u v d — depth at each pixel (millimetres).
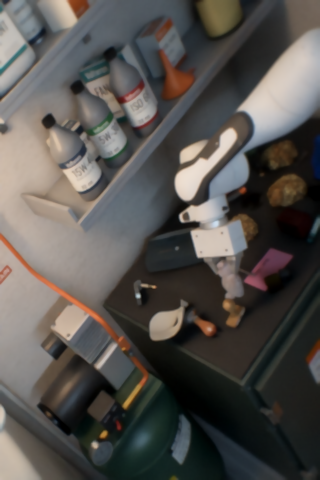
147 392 1366
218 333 1300
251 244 1430
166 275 1560
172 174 1723
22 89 1033
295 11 1415
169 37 1419
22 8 1173
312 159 1497
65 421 1345
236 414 1461
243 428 1542
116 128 1249
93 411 1285
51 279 1546
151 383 1377
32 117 1372
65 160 1189
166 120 1274
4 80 1071
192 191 1044
